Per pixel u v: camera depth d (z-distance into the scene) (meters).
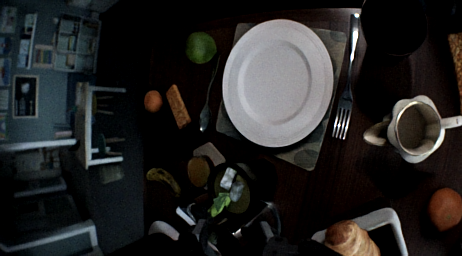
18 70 2.240
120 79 2.450
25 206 4.191
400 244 0.182
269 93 0.384
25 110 2.462
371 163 0.286
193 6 1.562
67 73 2.972
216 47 0.471
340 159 0.318
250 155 0.431
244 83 0.417
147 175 0.634
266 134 0.382
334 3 0.428
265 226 0.147
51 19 2.481
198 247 0.095
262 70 0.390
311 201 0.353
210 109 0.493
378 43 0.263
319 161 0.342
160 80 0.616
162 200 0.645
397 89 0.253
